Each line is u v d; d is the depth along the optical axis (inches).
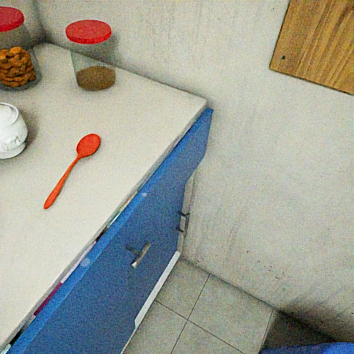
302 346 36.47
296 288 43.55
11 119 20.66
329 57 21.14
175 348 46.02
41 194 20.49
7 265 17.15
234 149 31.79
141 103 27.78
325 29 20.15
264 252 41.54
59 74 30.22
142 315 45.03
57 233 18.63
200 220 44.18
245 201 36.44
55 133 24.53
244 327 48.49
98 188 21.08
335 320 44.07
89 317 21.79
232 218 40.00
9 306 15.72
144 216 23.58
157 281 47.97
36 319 16.13
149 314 49.03
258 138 29.33
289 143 27.97
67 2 29.84
